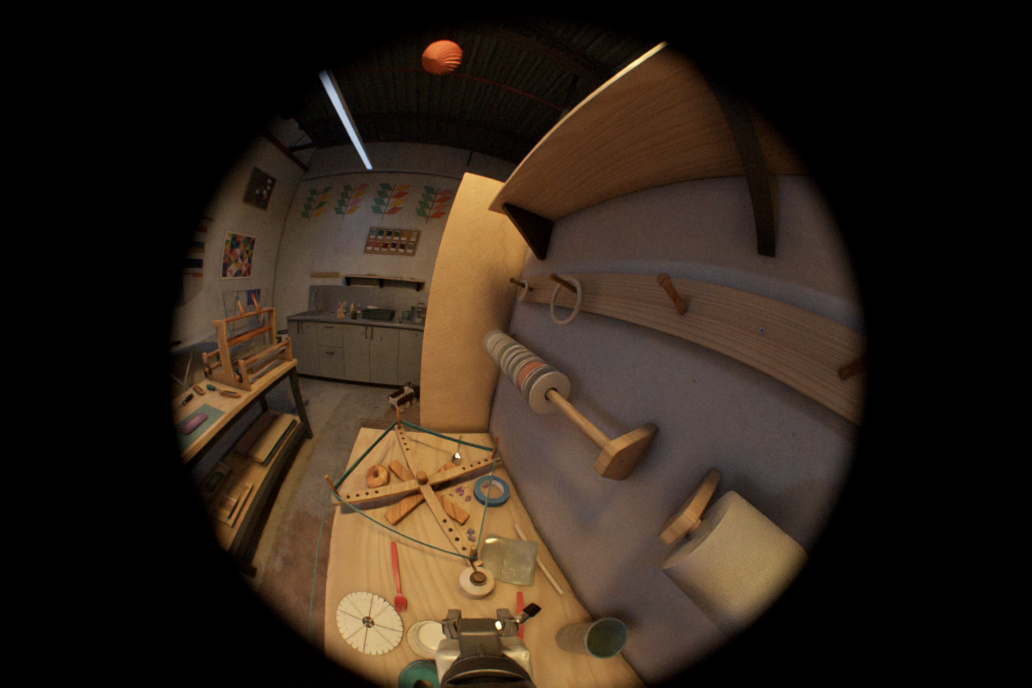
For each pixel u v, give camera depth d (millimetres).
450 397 772
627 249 279
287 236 1002
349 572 129
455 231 557
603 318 339
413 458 520
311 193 920
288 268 1242
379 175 1409
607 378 322
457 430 840
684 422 184
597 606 163
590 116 94
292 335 1319
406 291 2347
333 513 572
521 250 671
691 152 73
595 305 333
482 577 183
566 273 449
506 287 705
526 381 351
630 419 267
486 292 684
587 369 370
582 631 87
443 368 720
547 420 476
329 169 902
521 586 251
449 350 706
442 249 566
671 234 193
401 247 2072
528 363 392
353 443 1208
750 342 99
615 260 308
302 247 1269
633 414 263
